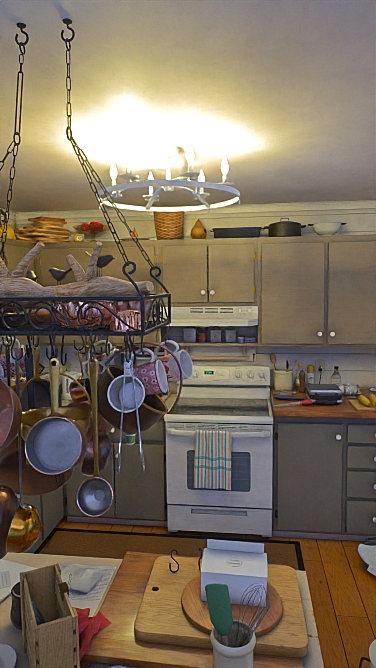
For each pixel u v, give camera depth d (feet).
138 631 3.983
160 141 7.159
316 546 11.033
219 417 11.015
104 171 8.967
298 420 10.958
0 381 3.552
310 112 6.033
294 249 11.776
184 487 11.302
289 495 11.078
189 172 6.670
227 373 12.817
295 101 5.666
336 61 4.663
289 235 11.927
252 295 12.009
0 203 12.193
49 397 4.797
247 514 11.176
